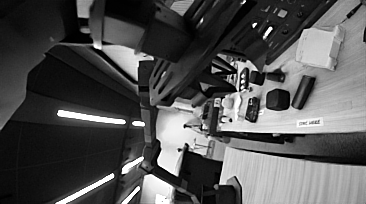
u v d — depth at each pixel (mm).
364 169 58
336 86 125
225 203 367
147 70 255
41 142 941
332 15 118
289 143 938
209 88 137
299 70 222
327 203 90
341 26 105
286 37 245
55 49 979
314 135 674
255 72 397
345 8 88
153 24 65
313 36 158
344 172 85
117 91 2469
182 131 5715
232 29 72
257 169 327
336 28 105
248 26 70
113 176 2625
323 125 142
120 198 3054
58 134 1196
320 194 109
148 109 297
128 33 66
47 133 1030
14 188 509
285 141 899
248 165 390
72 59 1255
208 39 69
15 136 631
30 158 777
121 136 2946
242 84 605
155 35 72
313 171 142
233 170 505
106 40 70
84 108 1627
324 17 138
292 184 178
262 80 392
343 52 109
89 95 1725
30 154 783
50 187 979
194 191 417
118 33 65
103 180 2197
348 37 96
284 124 252
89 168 1816
